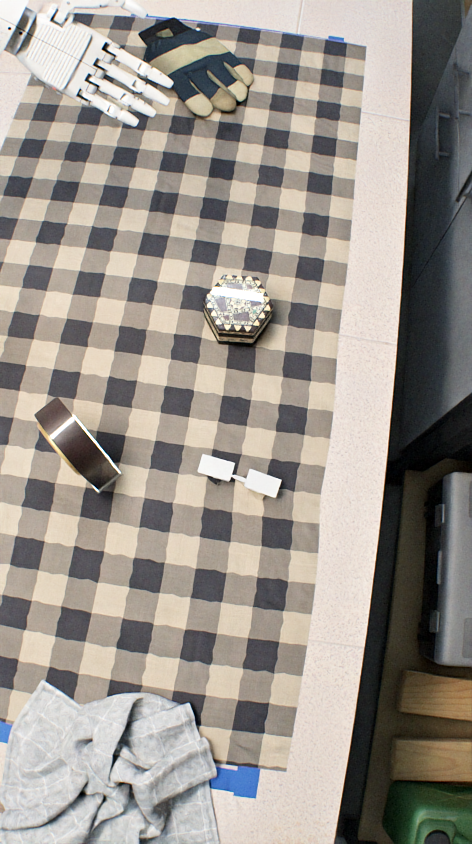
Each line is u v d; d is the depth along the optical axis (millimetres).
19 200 999
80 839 724
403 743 1261
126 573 853
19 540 861
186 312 948
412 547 1406
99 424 905
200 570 855
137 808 766
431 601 1299
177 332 942
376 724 1312
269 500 880
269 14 1118
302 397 919
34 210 994
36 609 838
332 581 854
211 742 797
